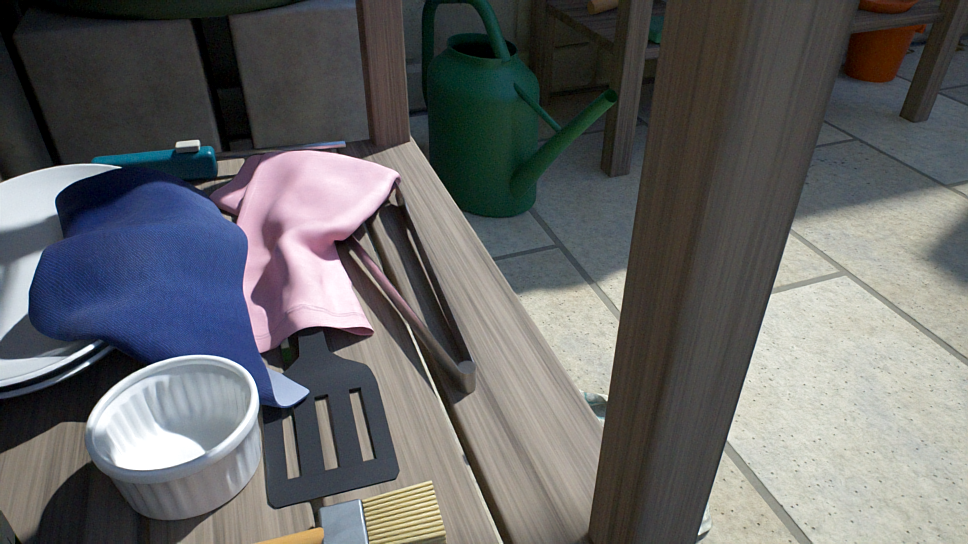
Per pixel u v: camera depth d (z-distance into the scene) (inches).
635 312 10.95
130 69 31.16
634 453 12.00
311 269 20.63
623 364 11.71
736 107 7.95
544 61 57.01
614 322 36.07
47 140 44.09
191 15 30.73
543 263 40.37
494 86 40.18
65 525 15.04
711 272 9.38
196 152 27.15
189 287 19.77
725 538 25.92
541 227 43.61
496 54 40.40
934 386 32.43
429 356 19.56
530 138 42.27
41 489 15.79
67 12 31.41
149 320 17.86
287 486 15.80
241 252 21.70
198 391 16.94
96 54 30.36
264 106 34.15
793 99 8.19
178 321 18.31
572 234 42.94
